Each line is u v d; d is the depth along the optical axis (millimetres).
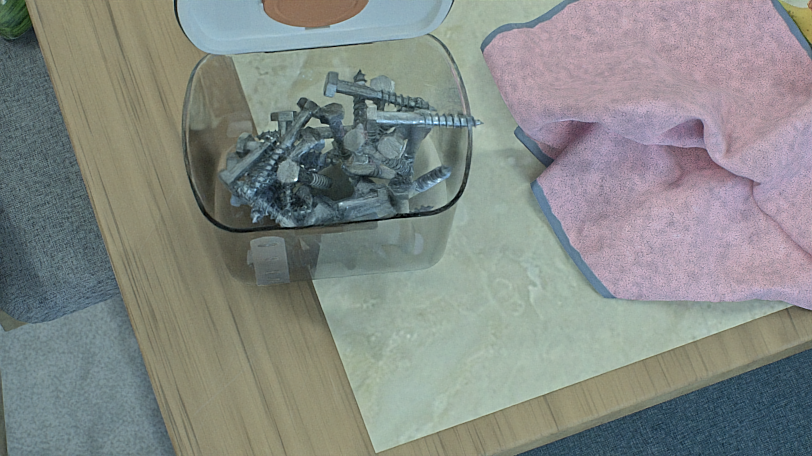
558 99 1177
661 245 1170
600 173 1187
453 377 1161
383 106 1142
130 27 1226
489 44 1207
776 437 1452
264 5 1042
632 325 1173
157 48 1222
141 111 1209
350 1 1047
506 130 1210
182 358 1162
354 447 1148
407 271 1181
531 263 1184
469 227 1190
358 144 1090
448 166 1117
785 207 1190
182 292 1174
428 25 1079
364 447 1148
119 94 1212
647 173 1186
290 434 1149
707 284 1166
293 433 1149
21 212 1500
